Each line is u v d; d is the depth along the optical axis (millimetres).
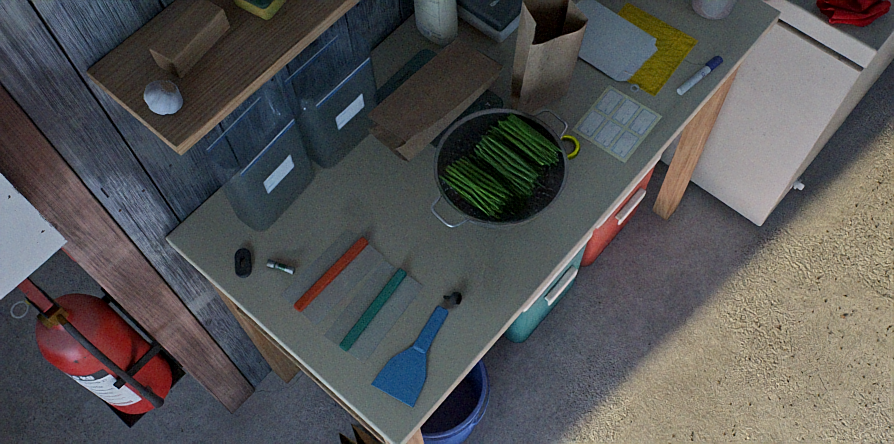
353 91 1752
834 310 2460
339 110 1732
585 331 2455
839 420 2321
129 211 1495
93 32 1195
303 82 1548
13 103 1156
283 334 1525
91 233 1443
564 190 1635
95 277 1525
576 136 1688
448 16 1714
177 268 1723
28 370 2456
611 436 2322
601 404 2361
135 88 1205
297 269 1580
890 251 2535
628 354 2421
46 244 1227
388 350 1506
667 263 2540
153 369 1868
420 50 1793
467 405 2367
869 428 2310
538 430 2335
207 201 1649
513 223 1470
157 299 1726
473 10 1758
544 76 1583
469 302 1541
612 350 2428
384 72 1771
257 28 1246
